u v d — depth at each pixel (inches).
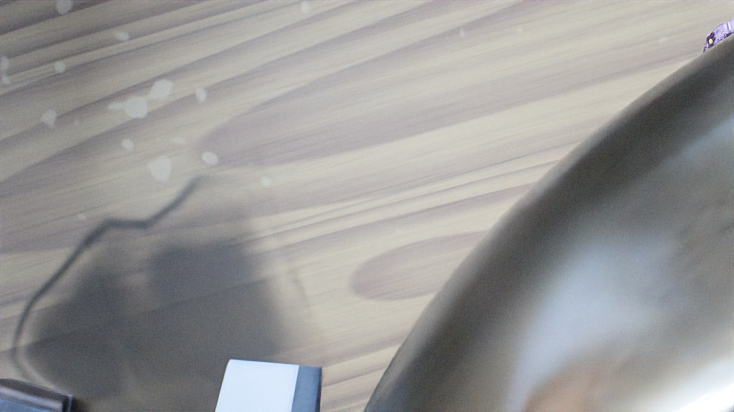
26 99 16.64
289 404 3.66
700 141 3.06
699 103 3.23
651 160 3.13
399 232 17.57
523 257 3.20
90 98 16.73
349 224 17.47
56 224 17.03
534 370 2.88
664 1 17.30
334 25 16.89
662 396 2.60
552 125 17.49
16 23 16.43
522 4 17.10
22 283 17.14
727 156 2.96
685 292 2.73
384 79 17.11
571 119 17.50
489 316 3.13
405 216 17.53
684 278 2.75
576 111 17.49
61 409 16.95
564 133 17.53
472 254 3.58
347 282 17.63
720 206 2.85
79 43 16.57
